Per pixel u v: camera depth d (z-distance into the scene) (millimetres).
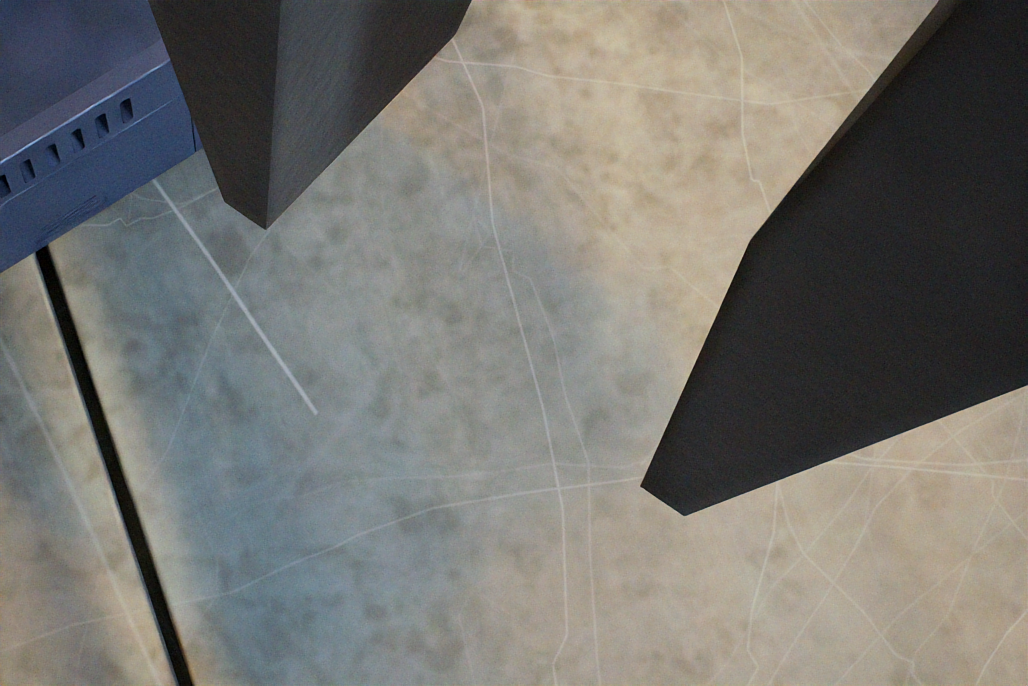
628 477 234
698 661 229
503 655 229
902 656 230
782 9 250
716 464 67
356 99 73
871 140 51
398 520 232
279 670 227
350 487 233
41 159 218
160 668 227
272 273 239
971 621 231
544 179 243
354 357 237
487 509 233
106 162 229
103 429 237
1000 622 231
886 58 248
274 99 66
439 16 76
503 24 248
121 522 231
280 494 233
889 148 51
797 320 59
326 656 228
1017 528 234
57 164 221
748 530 233
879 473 235
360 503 233
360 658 228
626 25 249
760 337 61
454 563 231
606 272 240
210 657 228
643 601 231
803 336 59
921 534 234
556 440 235
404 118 245
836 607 231
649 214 242
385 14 71
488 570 231
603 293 240
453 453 234
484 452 234
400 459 234
